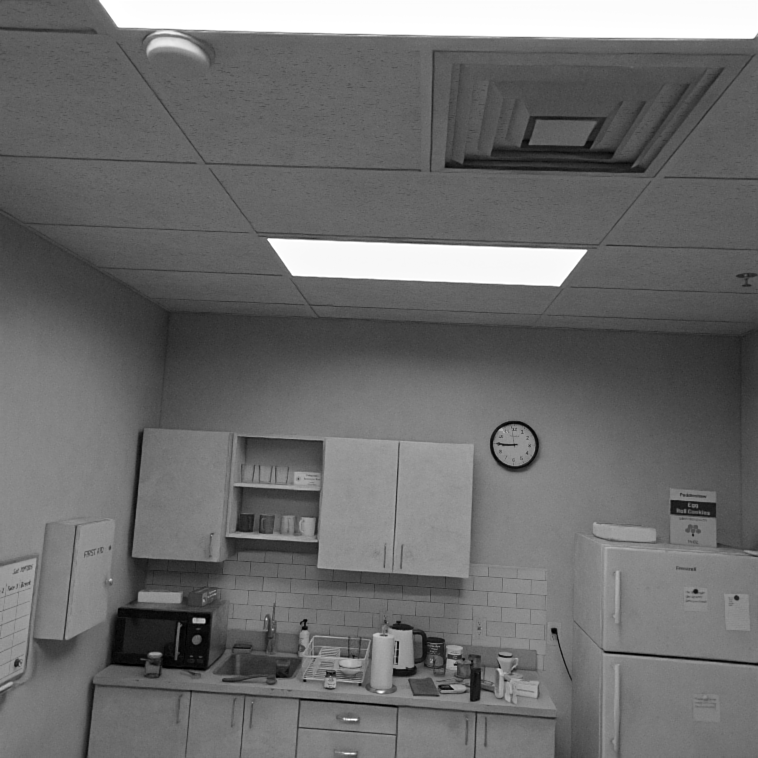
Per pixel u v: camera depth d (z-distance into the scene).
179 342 4.209
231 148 1.910
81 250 3.008
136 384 3.806
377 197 2.197
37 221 2.648
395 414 4.094
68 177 2.193
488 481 4.025
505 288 3.255
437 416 4.080
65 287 3.029
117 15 1.347
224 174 2.094
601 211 2.223
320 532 3.726
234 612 4.019
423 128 1.725
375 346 4.144
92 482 3.360
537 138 1.700
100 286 3.344
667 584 3.226
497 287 3.245
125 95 1.661
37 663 2.966
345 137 1.802
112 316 3.483
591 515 3.975
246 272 3.222
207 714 3.389
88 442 3.300
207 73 1.537
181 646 3.577
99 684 3.431
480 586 3.964
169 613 3.598
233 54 1.459
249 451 4.097
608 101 1.564
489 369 4.094
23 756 2.906
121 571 3.739
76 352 3.148
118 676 3.426
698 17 1.262
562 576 3.947
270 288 3.502
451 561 3.675
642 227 2.356
